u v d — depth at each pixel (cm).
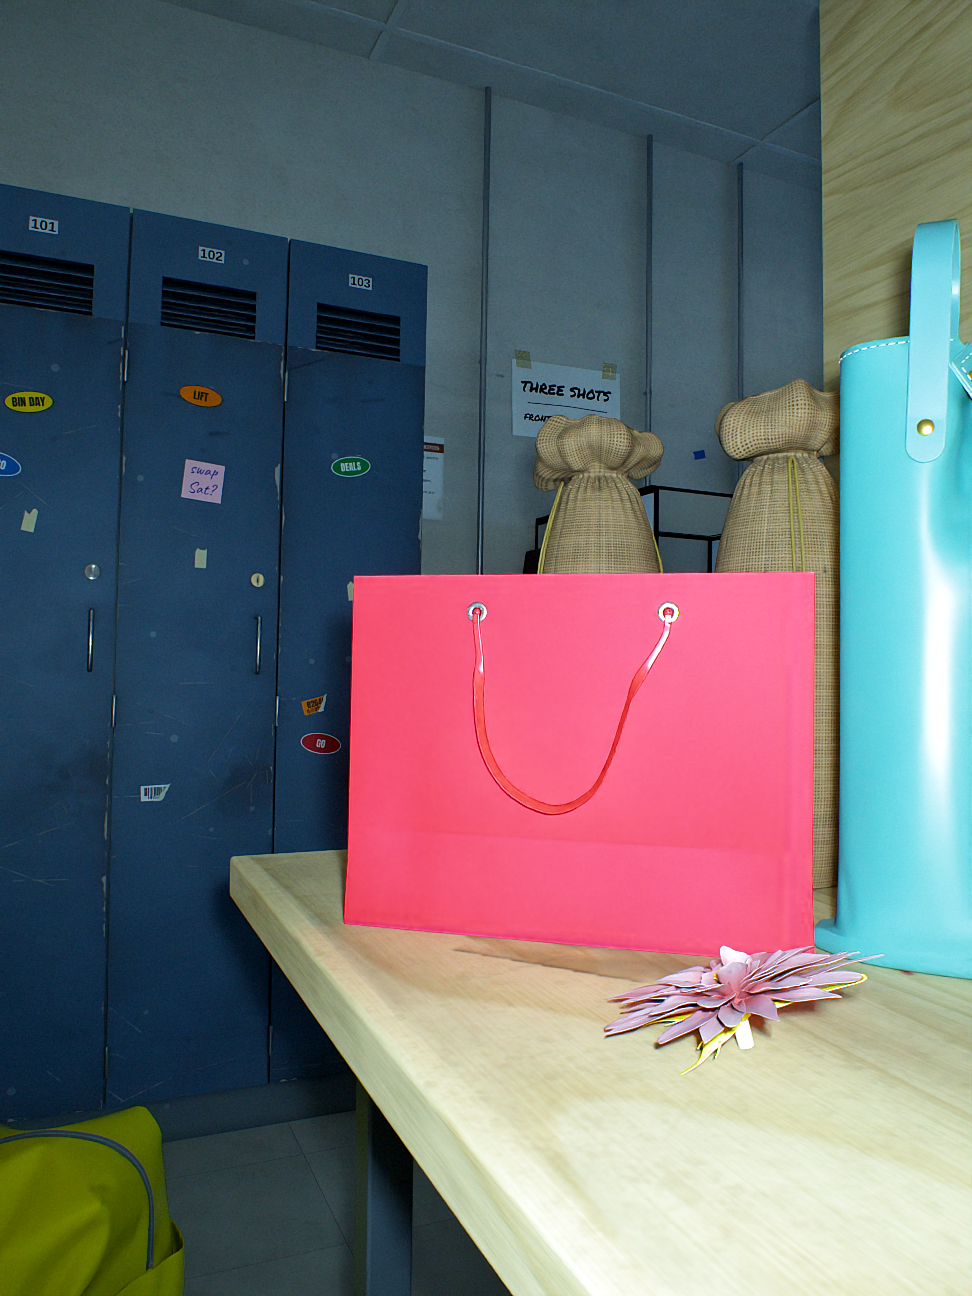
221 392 186.5
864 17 89.3
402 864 50.6
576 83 260.4
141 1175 116.4
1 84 213.8
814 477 62.2
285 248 192.5
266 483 189.8
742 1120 29.1
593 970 43.9
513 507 266.2
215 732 184.4
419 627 50.5
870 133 88.5
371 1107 65.9
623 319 283.2
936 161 81.4
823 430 61.4
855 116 90.3
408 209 255.3
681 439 290.8
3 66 214.1
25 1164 111.0
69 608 174.0
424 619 50.4
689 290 293.7
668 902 46.9
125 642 178.0
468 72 257.0
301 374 193.3
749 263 304.0
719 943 46.0
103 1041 174.3
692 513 244.6
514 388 267.1
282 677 190.2
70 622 174.0
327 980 42.7
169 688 181.1
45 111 217.7
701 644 46.8
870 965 45.0
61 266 205.6
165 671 180.8
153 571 180.4
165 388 182.1
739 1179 25.7
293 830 190.3
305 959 46.7
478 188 264.2
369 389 199.3
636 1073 32.6
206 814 183.3
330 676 194.3
